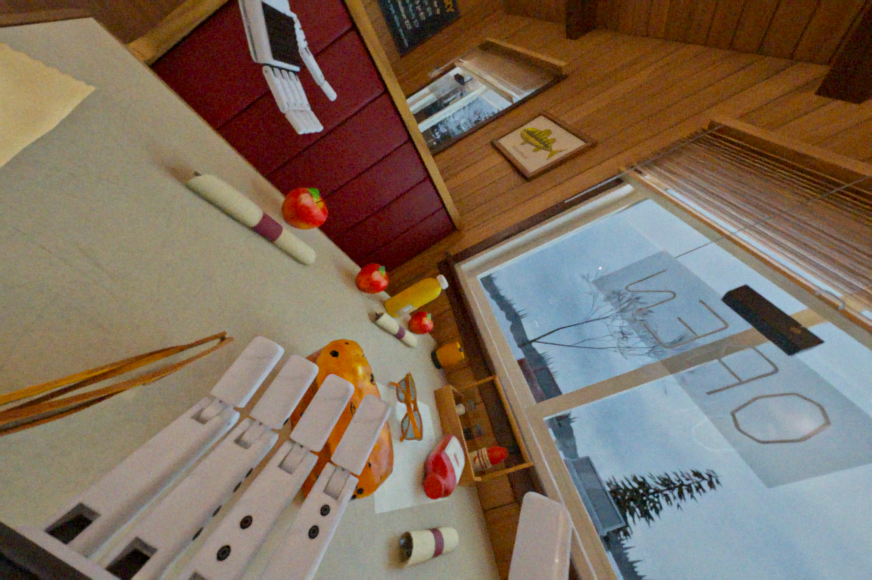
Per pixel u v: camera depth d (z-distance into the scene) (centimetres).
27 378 17.2
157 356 20.6
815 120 99.7
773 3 115.8
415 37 321.7
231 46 72.8
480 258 134.1
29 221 20.4
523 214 136.1
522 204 140.2
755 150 97.4
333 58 81.4
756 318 66.5
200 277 30.8
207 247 33.3
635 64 164.0
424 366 85.9
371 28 78.9
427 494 51.5
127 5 140.1
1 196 19.6
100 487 8.1
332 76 84.1
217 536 8.1
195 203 34.5
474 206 155.6
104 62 31.7
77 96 11.5
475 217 150.1
